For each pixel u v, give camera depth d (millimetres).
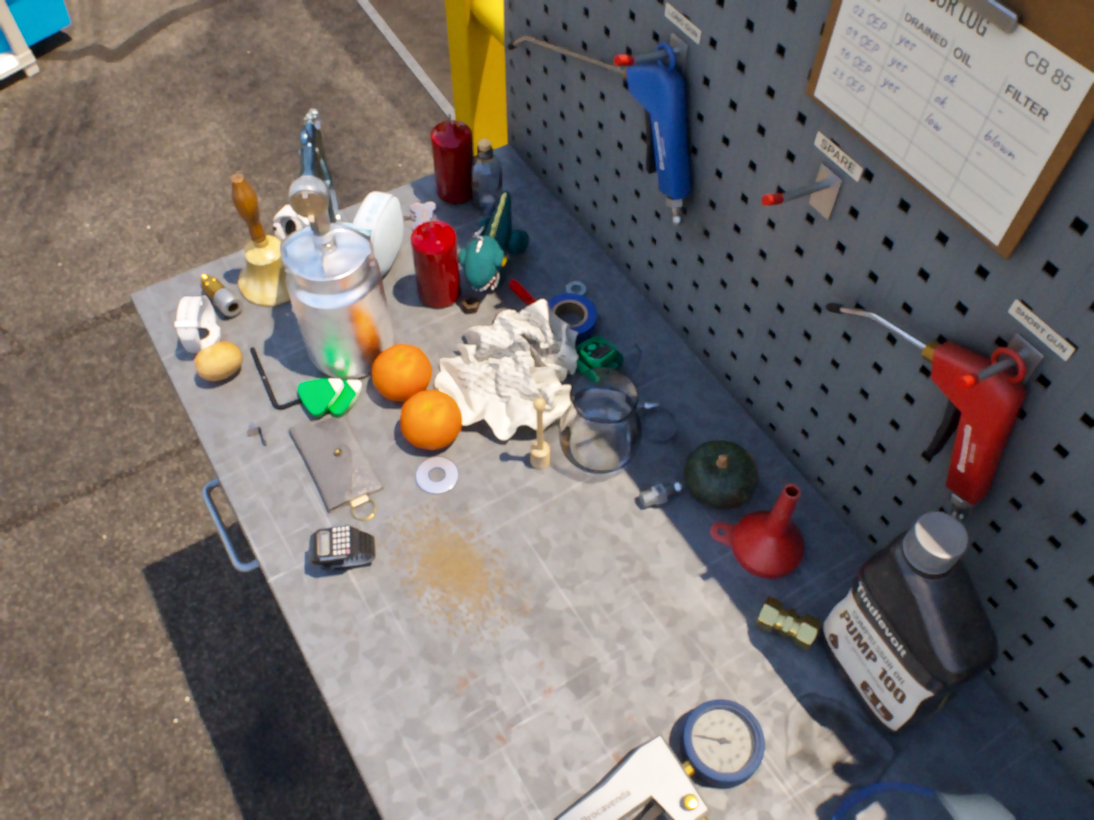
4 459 1975
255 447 987
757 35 738
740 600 894
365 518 938
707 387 1035
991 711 836
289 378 1038
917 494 817
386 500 952
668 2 819
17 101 2639
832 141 745
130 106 2630
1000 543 751
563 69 1037
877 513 883
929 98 607
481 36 1484
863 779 803
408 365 985
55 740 1654
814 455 935
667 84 834
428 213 1180
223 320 1084
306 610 885
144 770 1626
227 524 1895
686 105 857
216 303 1073
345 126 2588
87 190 2439
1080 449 638
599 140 1036
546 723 827
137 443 2000
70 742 1652
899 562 704
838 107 680
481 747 815
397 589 898
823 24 674
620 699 840
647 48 878
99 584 1820
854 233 741
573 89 1037
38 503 1917
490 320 1087
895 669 748
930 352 695
